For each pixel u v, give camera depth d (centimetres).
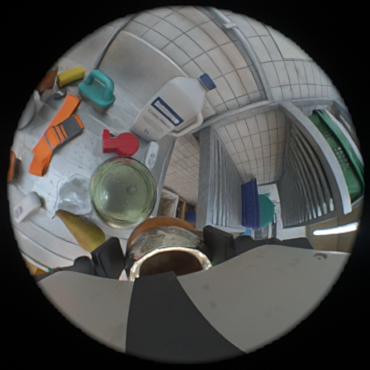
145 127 24.4
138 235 7.2
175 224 8.6
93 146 17.1
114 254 5.4
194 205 182.8
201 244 7.0
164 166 34.9
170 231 7.0
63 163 10.7
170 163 72.3
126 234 21.3
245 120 32.3
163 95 15.9
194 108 18.4
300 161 23.3
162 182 33.2
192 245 6.3
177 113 20.0
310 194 17.6
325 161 6.8
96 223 16.0
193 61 15.3
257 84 16.7
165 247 5.6
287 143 29.8
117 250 6.1
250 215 55.2
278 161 46.5
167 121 22.3
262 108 23.4
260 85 16.5
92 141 16.8
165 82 22.0
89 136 15.9
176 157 65.0
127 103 24.5
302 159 20.7
